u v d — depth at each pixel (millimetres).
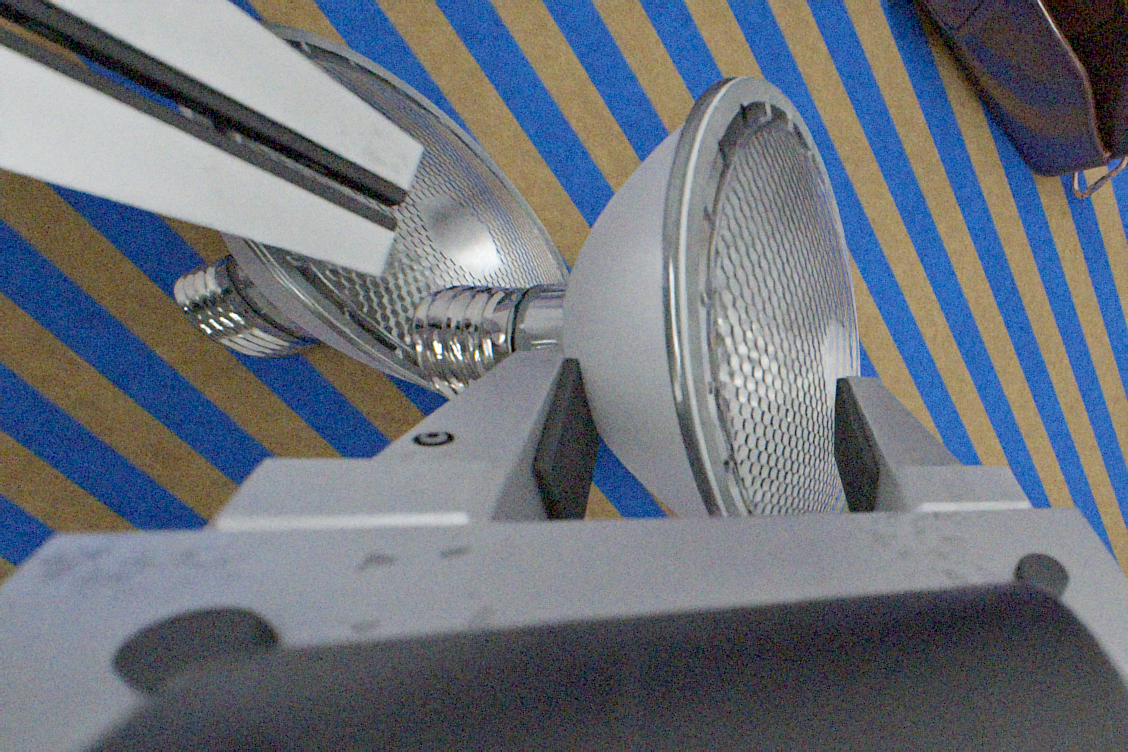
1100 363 316
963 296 271
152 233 164
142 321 168
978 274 271
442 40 177
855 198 239
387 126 74
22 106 56
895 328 262
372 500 53
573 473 85
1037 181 270
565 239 203
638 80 199
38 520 170
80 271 160
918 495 76
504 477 61
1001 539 65
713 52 205
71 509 173
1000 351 288
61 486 170
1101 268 298
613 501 234
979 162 256
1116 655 56
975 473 84
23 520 169
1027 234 276
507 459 67
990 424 298
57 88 57
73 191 156
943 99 242
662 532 52
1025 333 291
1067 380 310
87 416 169
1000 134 256
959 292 270
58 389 165
